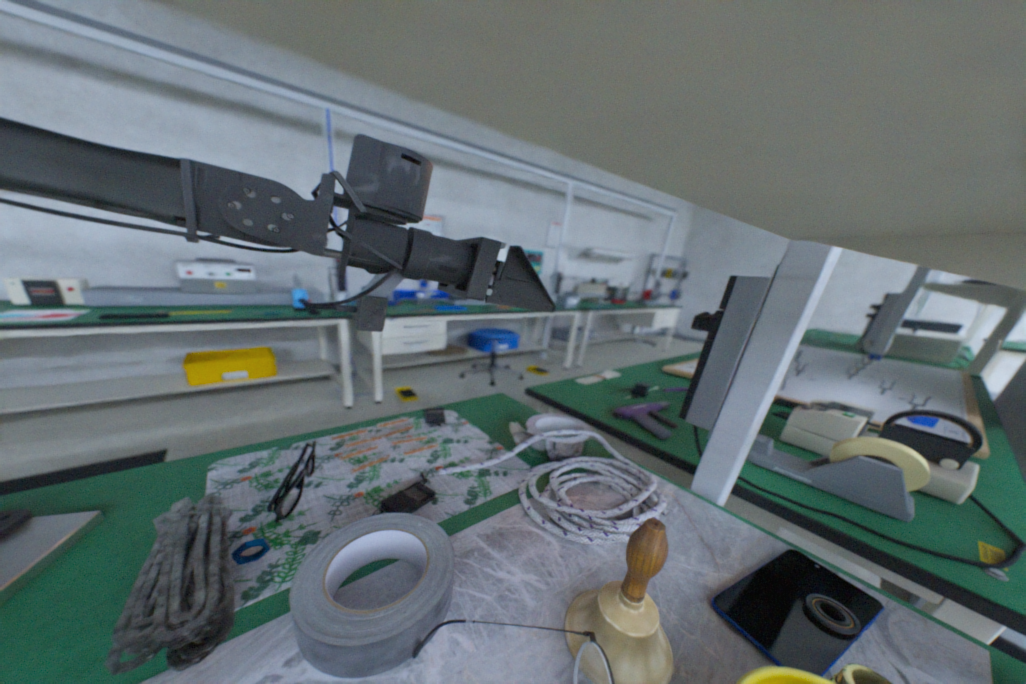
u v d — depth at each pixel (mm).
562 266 3600
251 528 353
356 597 289
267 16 66
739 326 408
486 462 488
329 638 221
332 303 286
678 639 272
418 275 307
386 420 616
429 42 70
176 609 229
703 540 378
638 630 236
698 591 315
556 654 255
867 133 97
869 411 594
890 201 166
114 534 336
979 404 944
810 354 1391
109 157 199
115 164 200
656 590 313
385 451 513
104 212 1635
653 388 897
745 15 58
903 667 262
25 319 1199
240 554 305
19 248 1528
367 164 252
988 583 346
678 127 101
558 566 332
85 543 324
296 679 230
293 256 2152
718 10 57
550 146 123
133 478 419
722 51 67
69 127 1491
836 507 452
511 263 322
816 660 257
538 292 347
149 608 253
